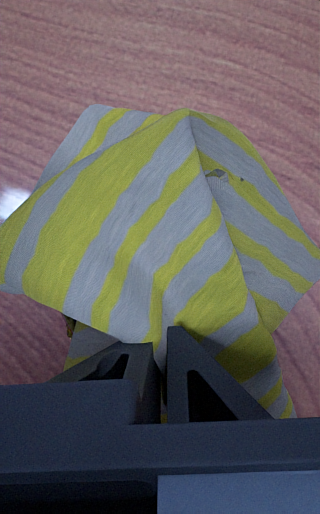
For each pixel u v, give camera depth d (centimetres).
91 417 7.2
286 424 6.8
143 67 17.0
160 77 17.0
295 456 6.3
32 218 12.4
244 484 6.3
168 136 12.0
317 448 6.4
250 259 13.7
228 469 6.4
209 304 12.7
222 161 13.7
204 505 6.2
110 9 17.0
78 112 17.0
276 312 14.4
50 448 6.8
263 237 13.9
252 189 13.9
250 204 13.8
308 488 6.2
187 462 6.4
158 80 17.0
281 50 17.0
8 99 17.0
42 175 16.9
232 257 12.3
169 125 12.2
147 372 9.5
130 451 6.7
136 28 17.0
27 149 17.0
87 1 17.0
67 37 17.0
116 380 7.8
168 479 6.5
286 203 14.7
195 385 11.3
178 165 11.8
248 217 13.8
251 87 17.0
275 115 17.0
